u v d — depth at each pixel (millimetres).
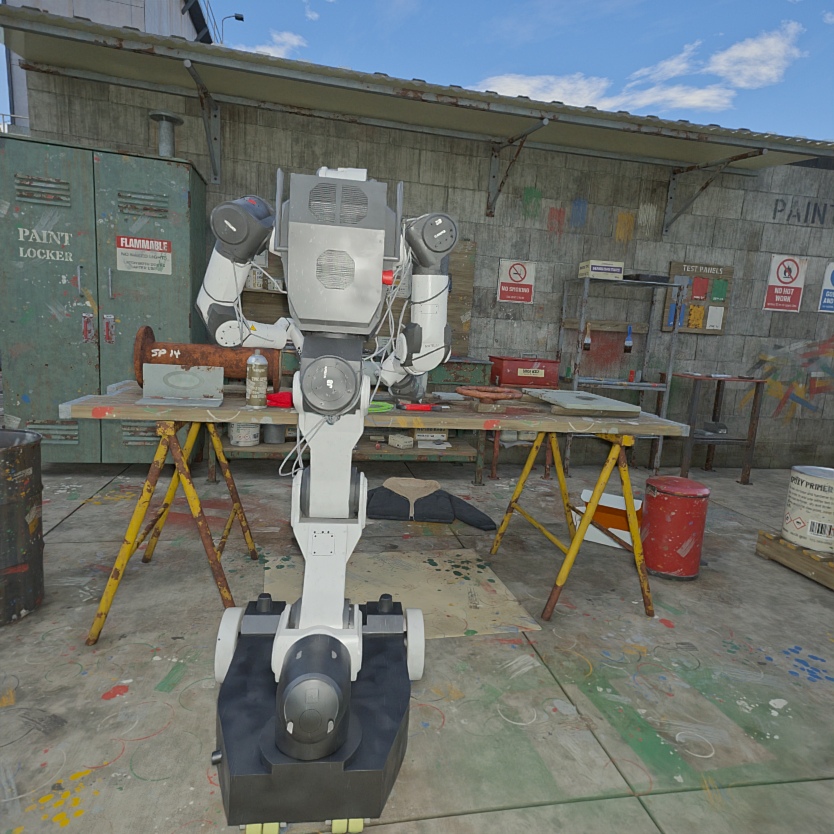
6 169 3094
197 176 3487
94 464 3757
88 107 3593
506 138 4040
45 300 3226
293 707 1086
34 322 3233
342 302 1183
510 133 3956
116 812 1200
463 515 3102
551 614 2089
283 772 1100
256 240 1251
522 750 1437
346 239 1154
